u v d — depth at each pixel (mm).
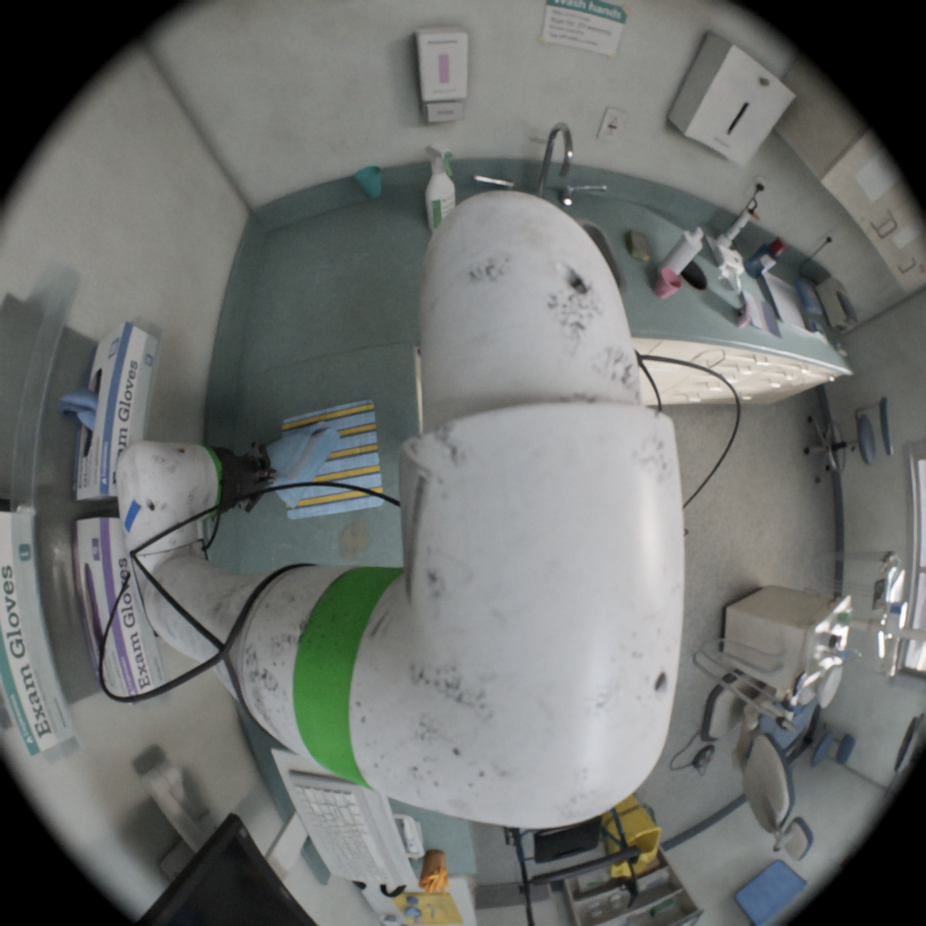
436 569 91
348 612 122
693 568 1464
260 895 137
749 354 799
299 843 311
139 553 209
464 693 82
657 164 575
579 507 74
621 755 67
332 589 138
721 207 654
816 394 1590
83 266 171
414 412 668
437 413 110
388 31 232
